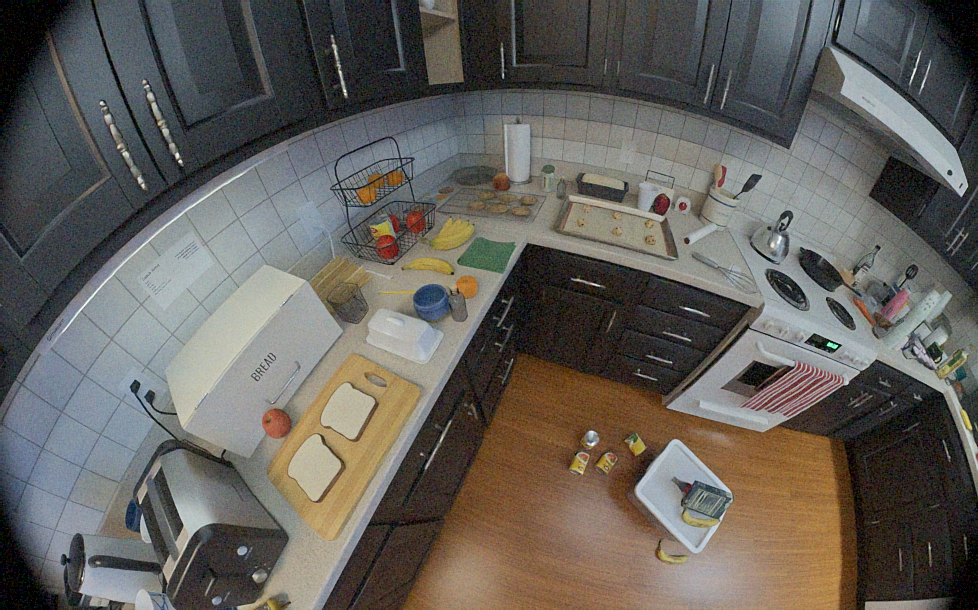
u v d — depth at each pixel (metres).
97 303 0.157
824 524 0.567
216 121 0.190
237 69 0.177
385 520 0.465
